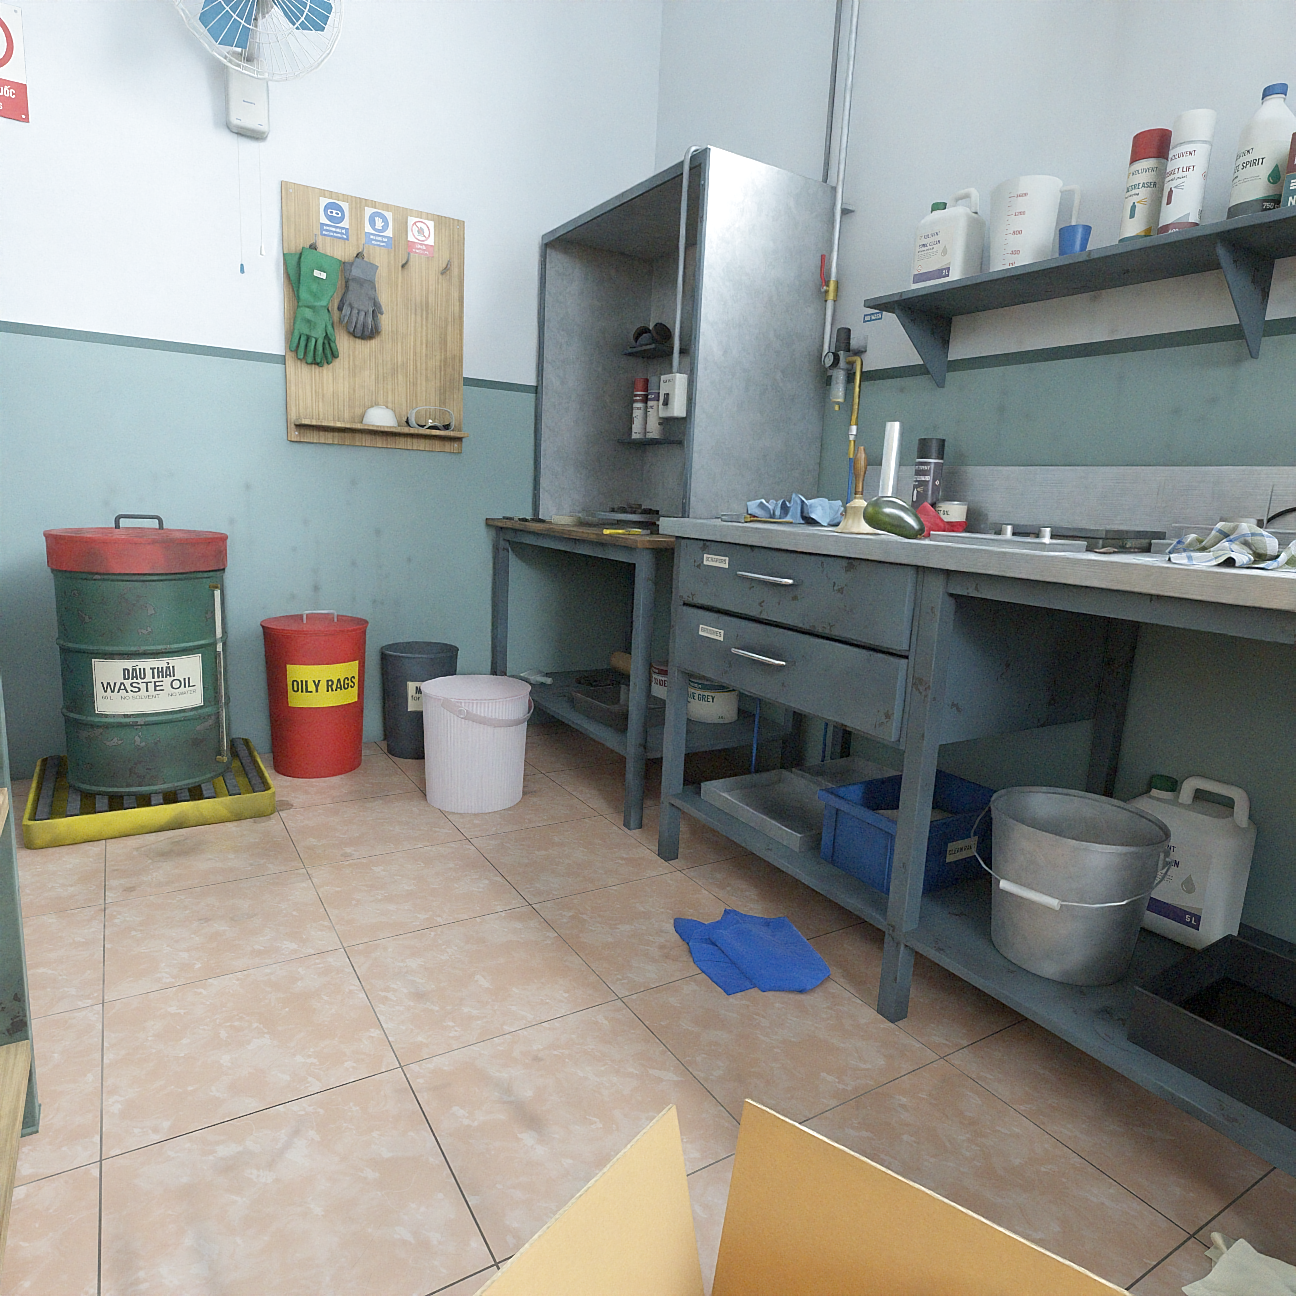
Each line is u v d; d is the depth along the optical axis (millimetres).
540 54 2882
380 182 2690
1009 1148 1238
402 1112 1246
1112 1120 1306
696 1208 1105
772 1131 635
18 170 2226
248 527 2666
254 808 2271
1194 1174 1207
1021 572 1219
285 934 1712
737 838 1880
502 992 1554
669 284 3113
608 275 3110
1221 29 1570
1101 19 1754
